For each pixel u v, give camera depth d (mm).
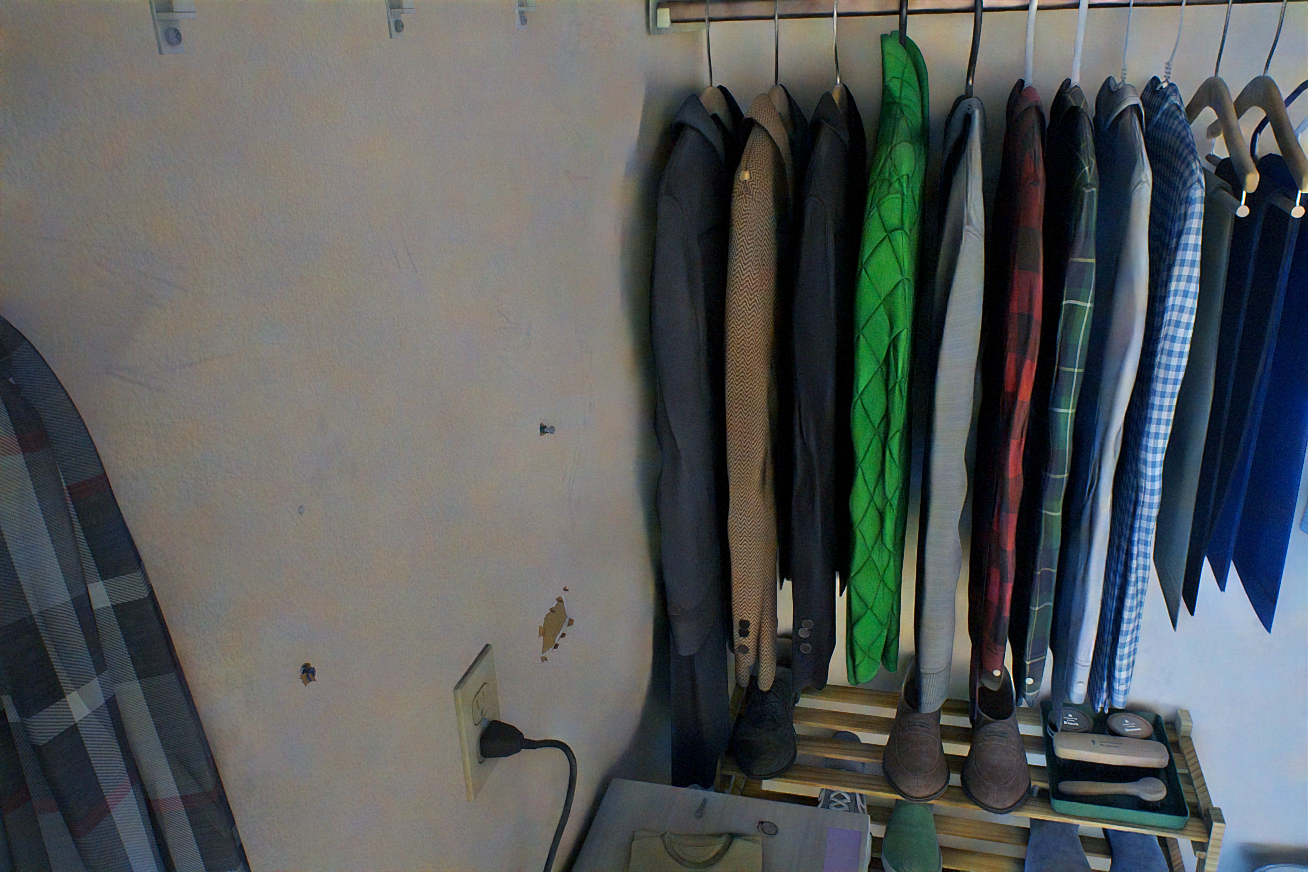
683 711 1432
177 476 526
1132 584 1167
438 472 807
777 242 1270
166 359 513
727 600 1765
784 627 1903
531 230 960
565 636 1121
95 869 358
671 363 1191
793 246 1401
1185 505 1220
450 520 832
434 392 792
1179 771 1659
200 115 526
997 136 1517
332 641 675
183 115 515
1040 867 1667
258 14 566
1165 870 1649
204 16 525
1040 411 1334
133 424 495
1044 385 1303
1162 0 1141
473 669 881
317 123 624
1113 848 1730
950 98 1514
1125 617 1184
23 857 371
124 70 476
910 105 1165
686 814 1218
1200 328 1206
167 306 512
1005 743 1644
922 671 1258
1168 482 1323
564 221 1042
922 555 1360
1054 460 1127
